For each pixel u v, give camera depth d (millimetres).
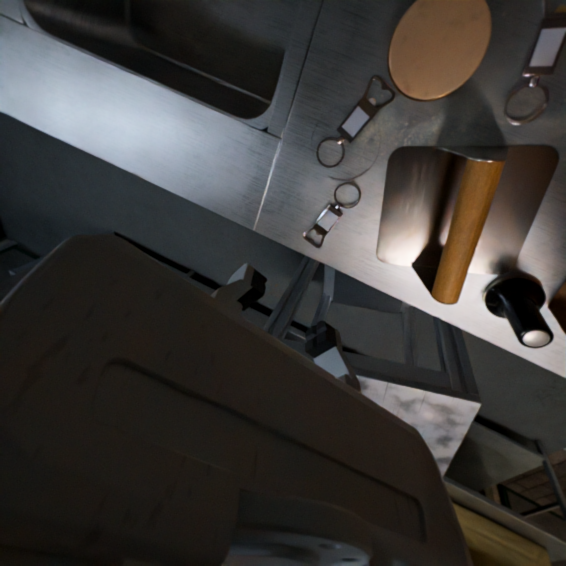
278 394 105
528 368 1387
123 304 82
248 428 91
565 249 302
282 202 373
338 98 295
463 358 535
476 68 237
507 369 1425
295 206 370
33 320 65
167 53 482
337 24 266
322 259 398
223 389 90
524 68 240
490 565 1186
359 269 388
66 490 54
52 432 57
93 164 1572
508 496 1787
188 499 66
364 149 312
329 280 1304
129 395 72
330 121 308
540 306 326
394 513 116
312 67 289
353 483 109
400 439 145
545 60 233
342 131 305
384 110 288
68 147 1565
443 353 561
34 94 406
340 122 306
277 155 345
